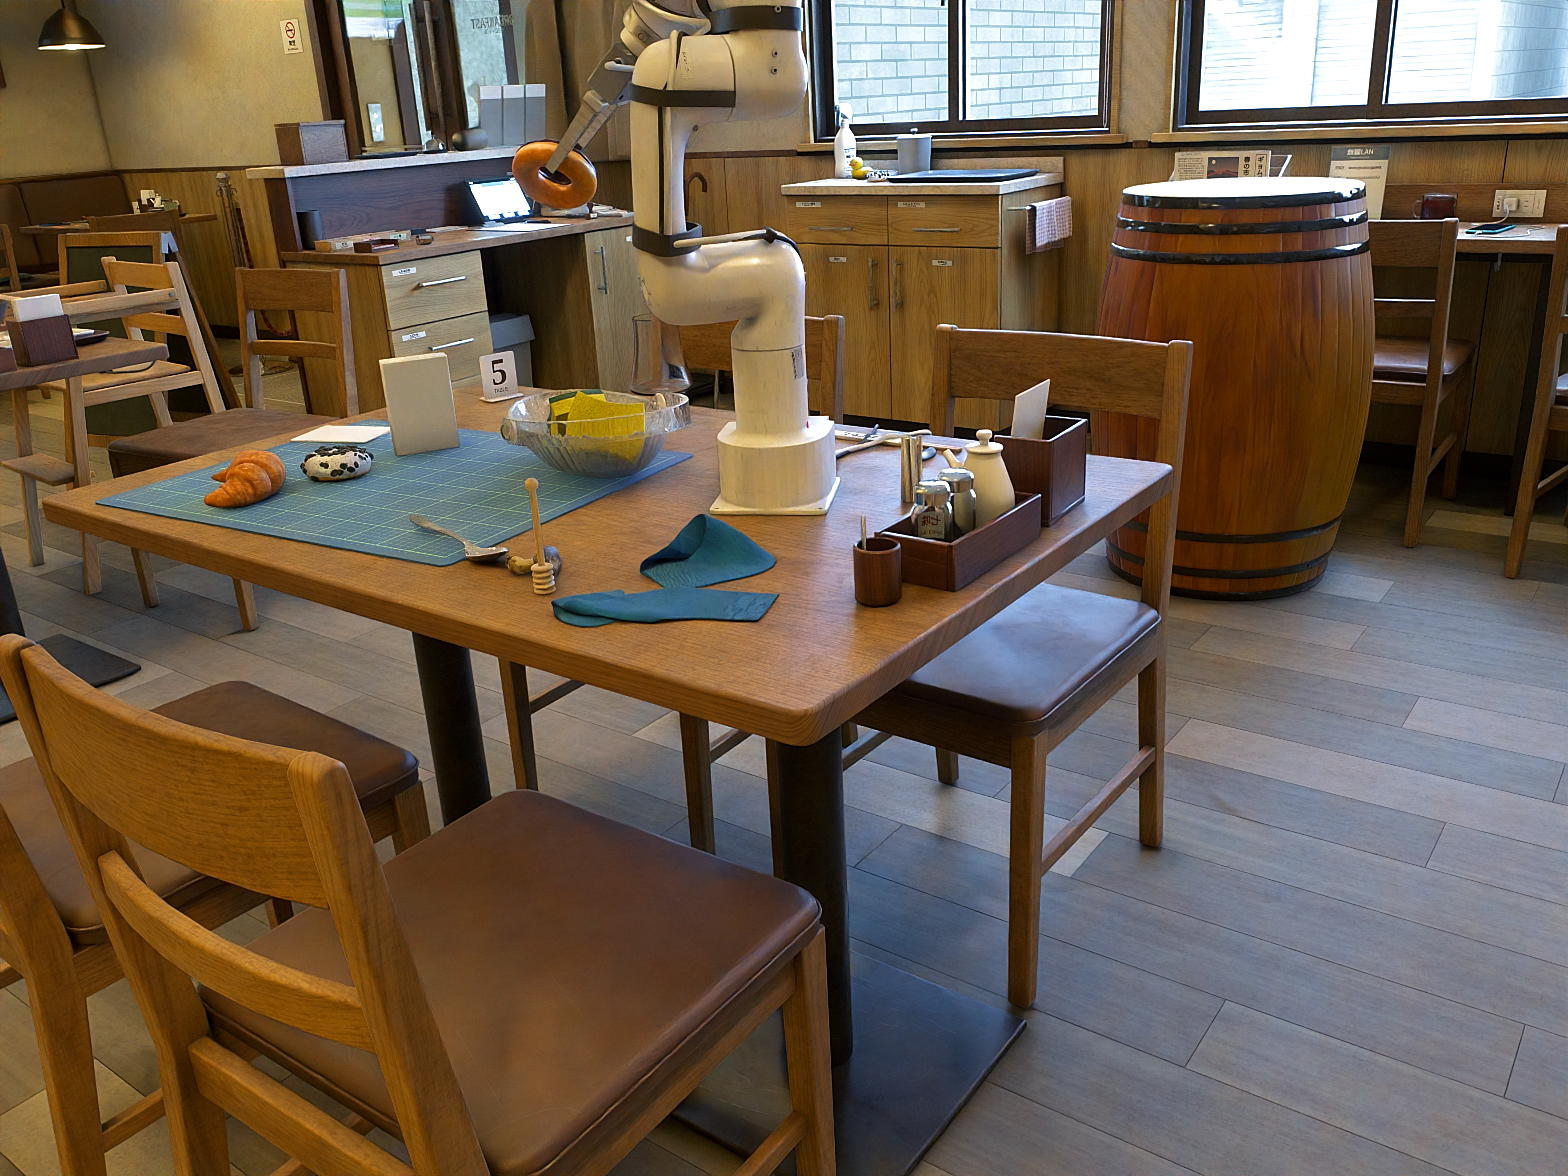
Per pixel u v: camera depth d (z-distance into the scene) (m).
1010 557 1.232
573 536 1.365
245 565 1.362
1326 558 3.014
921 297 4.174
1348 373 2.770
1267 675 2.596
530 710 2.218
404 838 1.532
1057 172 4.201
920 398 4.298
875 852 2.072
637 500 1.476
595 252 4.614
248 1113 1.082
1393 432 3.853
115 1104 1.625
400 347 4.022
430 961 1.139
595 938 1.158
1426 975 1.719
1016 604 1.844
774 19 1.218
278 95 6.519
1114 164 4.100
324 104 6.309
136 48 7.140
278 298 3.378
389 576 1.278
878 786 2.267
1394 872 1.942
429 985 1.109
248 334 3.434
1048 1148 1.477
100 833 1.021
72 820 1.004
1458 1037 1.607
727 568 1.239
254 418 3.299
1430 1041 1.603
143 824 0.860
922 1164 1.465
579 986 1.097
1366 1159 1.436
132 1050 1.720
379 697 2.729
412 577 1.271
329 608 3.244
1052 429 1.372
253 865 0.805
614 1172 1.479
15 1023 1.785
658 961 1.126
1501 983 1.696
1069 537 1.280
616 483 1.538
